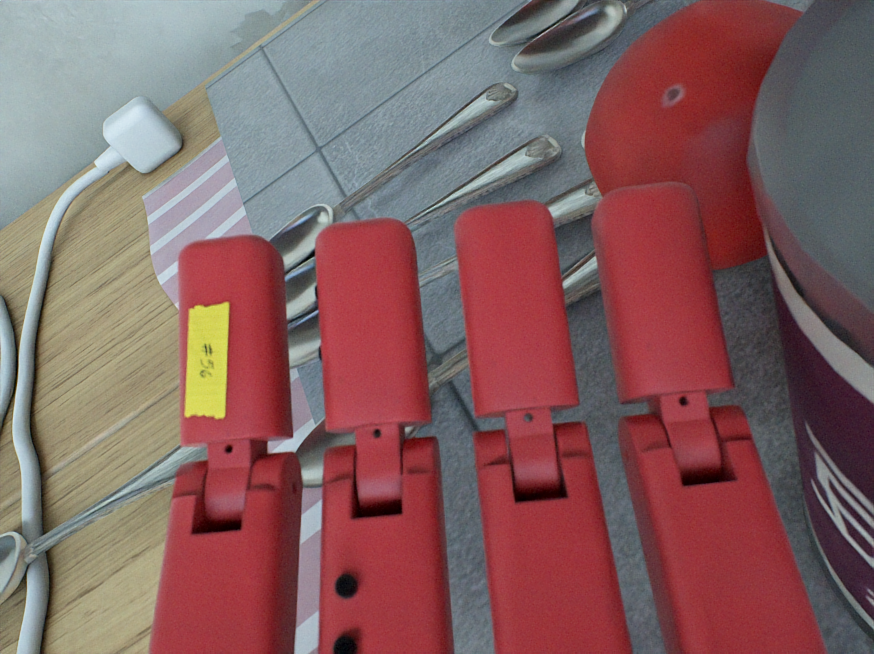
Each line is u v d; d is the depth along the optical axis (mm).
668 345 85
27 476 273
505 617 74
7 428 314
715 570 74
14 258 433
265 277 93
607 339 189
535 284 88
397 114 313
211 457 89
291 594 85
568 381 86
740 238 148
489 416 93
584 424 88
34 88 461
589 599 74
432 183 269
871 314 53
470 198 245
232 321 90
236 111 401
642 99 145
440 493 87
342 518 81
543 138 249
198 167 384
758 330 170
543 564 76
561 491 87
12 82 454
